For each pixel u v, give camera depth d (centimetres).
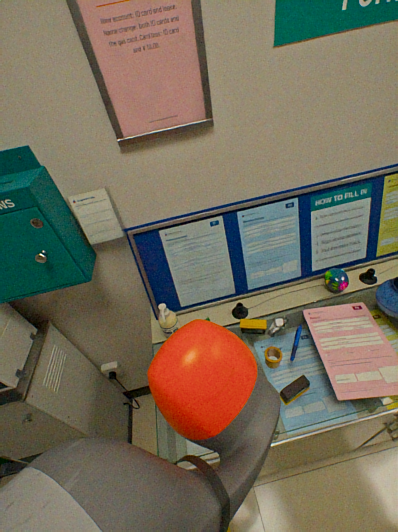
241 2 49.6
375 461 118.5
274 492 116.0
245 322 80.3
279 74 58.7
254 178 75.2
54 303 92.9
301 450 86.5
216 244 83.5
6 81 50.6
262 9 50.9
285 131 67.7
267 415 26.2
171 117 59.8
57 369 93.4
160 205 75.1
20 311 92.3
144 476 16.0
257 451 23.6
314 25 54.0
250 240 84.6
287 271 91.7
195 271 86.5
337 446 96.8
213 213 78.1
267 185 77.6
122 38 49.2
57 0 44.9
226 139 66.2
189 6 48.1
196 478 19.5
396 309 72.3
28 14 45.3
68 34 47.9
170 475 17.5
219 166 70.7
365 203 84.8
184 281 87.5
